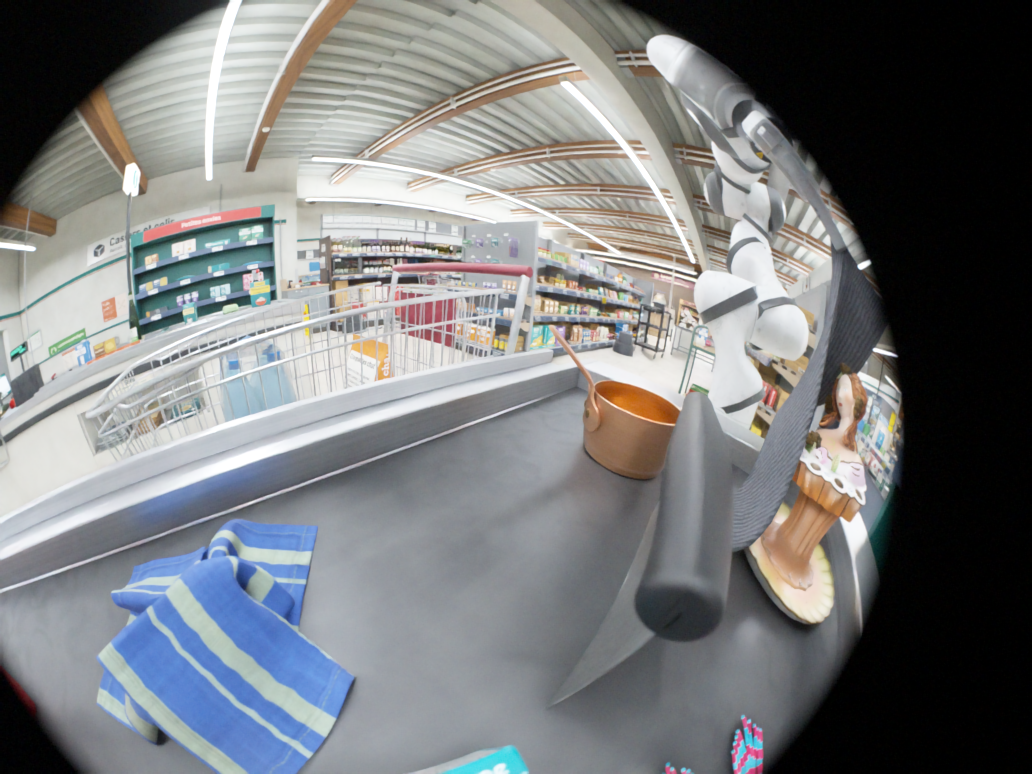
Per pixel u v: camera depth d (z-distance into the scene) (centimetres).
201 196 304.9
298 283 505.4
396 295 574.1
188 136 162.6
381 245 509.3
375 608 12.5
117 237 233.5
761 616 7.2
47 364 121.1
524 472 21.7
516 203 751.9
